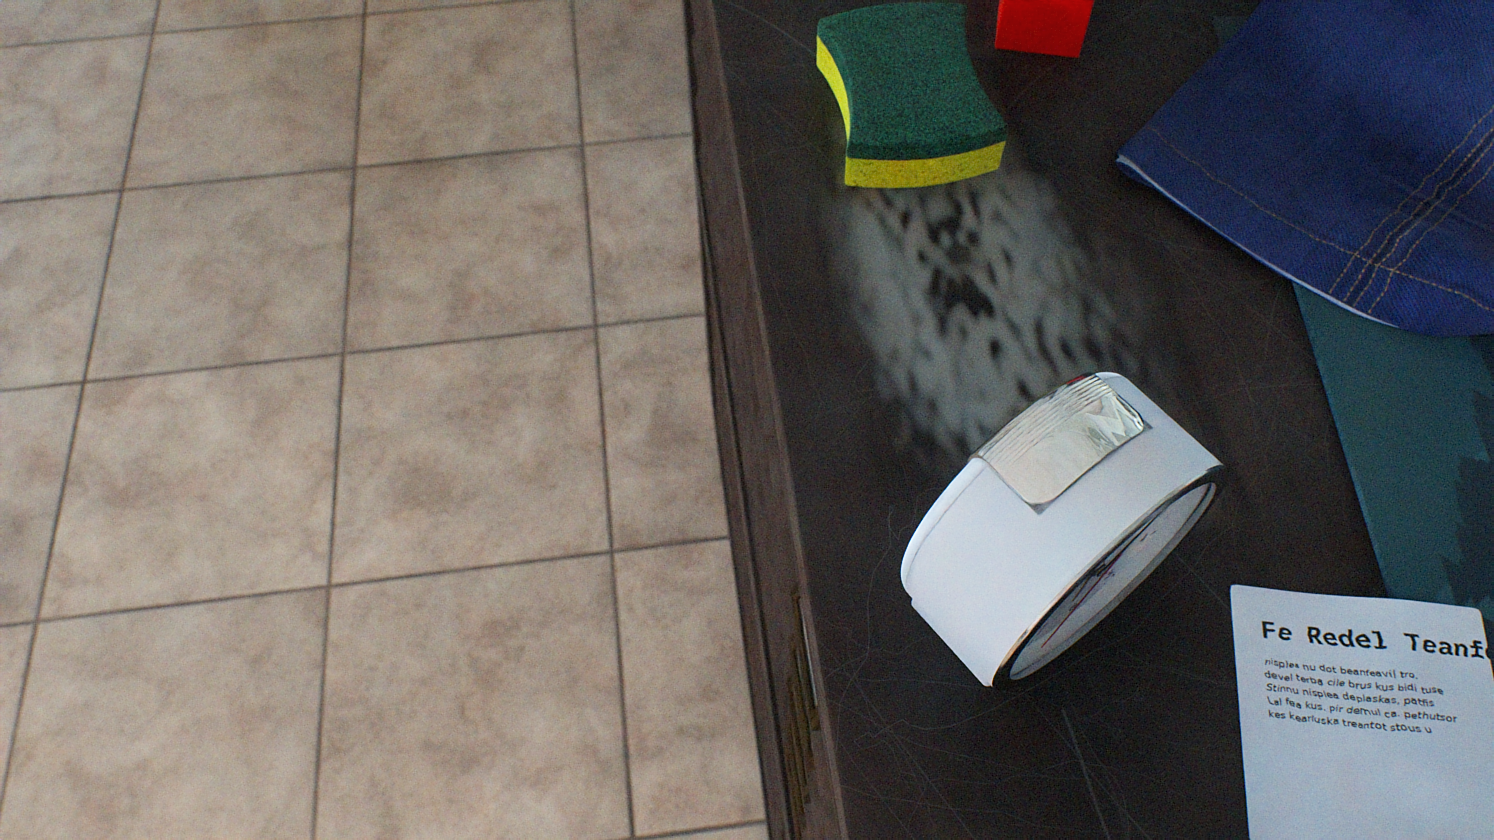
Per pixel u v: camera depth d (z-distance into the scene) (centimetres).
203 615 145.4
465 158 184.6
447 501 153.4
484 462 156.4
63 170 183.6
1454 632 42.7
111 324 168.3
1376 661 42.4
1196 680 42.3
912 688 42.2
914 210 53.7
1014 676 39.7
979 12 60.6
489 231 176.9
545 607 145.8
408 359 165.0
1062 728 41.4
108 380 163.3
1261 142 54.6
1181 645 43.0
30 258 174.5
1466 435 47.0
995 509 35.7
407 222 177.9
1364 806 39.9
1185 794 40.2
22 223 178.0
